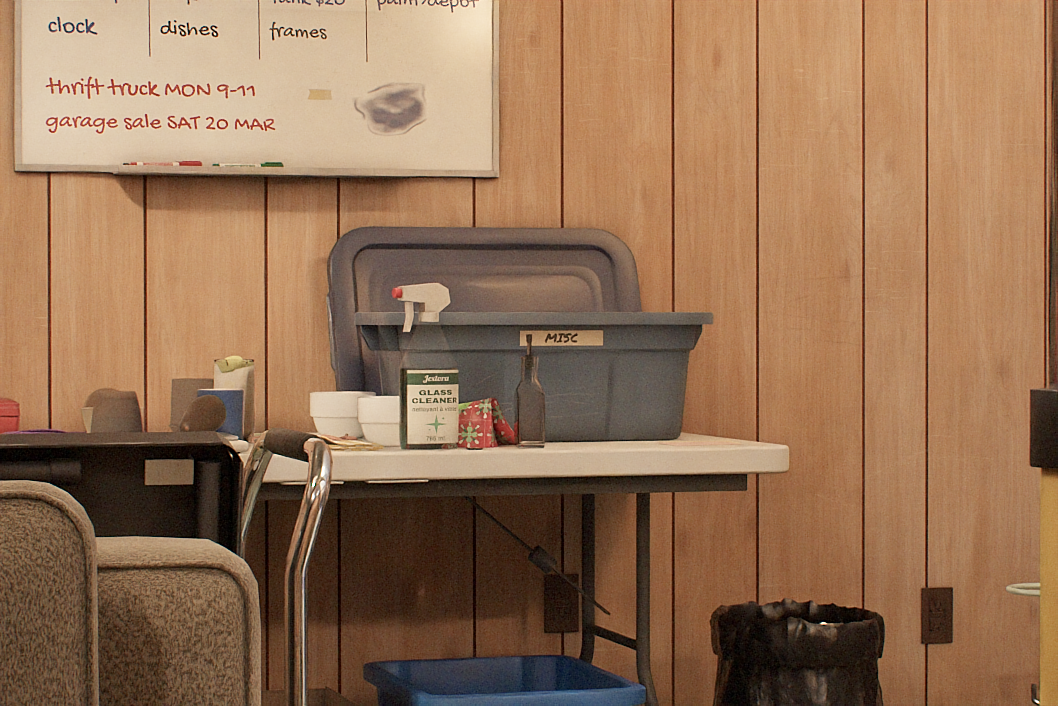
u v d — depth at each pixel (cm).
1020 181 544.1
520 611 515.7
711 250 525.6
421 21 507.6
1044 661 135.9
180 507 248.4
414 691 445.1
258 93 499.1
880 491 536.4
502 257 510.3
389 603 508.5
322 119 502.5
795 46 530.0
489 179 512.8
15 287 488.0
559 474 436.1
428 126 508.3
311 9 501.6
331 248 504.4
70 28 489.1
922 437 538.8
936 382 539.5
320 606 504.7
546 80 515.7
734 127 526.6
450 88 509.4
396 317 454.5
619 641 473.5
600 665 520.4
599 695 444.8
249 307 500.2
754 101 527.7
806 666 457.2
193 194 496.9
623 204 520.4
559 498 517.6
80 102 489.9
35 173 488.7
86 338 491.8
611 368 464.0
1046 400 134.8
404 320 453.4
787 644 456.6
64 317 490.6
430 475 430.0
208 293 498.0
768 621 459.6
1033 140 544.8
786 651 456.8
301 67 501.3
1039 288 545.7
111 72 491.4
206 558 229.3
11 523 211.4
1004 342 543.6
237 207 499.3
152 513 247.8
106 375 492.9
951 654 541.3
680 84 523.4
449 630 511.8
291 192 502.1
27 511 212.1
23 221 488.3
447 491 435.9
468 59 510.3
